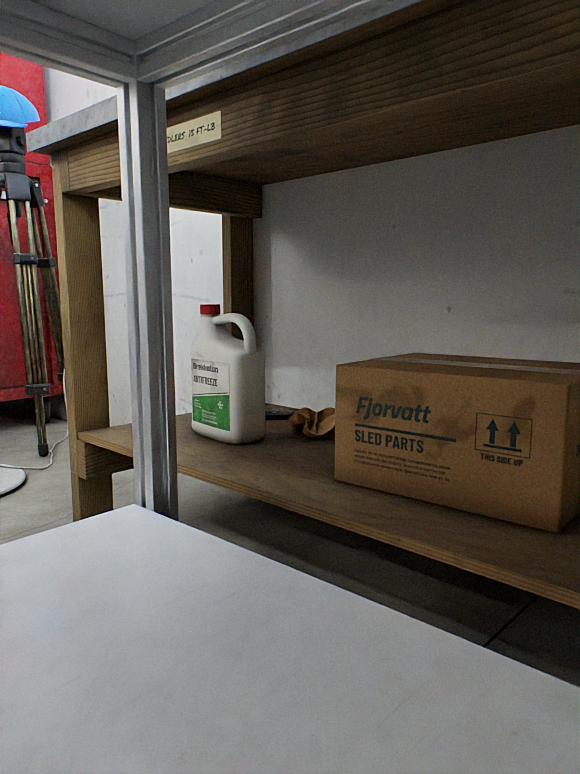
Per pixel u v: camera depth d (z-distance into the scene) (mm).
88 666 511
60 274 1332
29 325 2037
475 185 1248
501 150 1204
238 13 666
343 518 842
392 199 1389
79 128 1133
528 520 805
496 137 1178
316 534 1379
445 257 1312
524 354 1216
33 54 715
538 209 1167
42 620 584
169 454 889
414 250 1363
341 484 986
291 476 1030
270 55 784
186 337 1994
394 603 1072
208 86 888
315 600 618
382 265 1427
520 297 1209
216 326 1311
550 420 771
